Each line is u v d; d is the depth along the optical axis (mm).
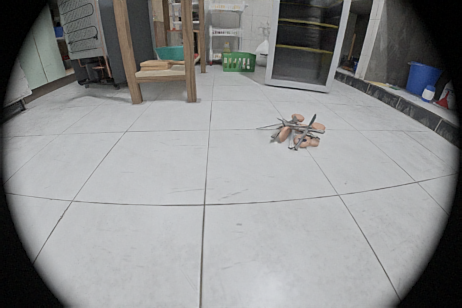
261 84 1236
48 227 265
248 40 2102
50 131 597
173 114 738
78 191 354
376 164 477
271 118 730
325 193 384
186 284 225
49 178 377
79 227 280
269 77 1150
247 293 218
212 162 472
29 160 430
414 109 852
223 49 2086
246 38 2086
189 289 219
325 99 1016
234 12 1782
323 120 739
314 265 249
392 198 359
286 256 265
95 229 282
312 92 1133
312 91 1156
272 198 372
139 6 1027
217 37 2056
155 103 854
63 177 387
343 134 635
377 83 1239
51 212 294
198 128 635
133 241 274
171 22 4685
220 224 317
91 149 501
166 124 657
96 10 755
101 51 918
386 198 361
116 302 189
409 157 511
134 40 1084
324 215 332
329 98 1042
